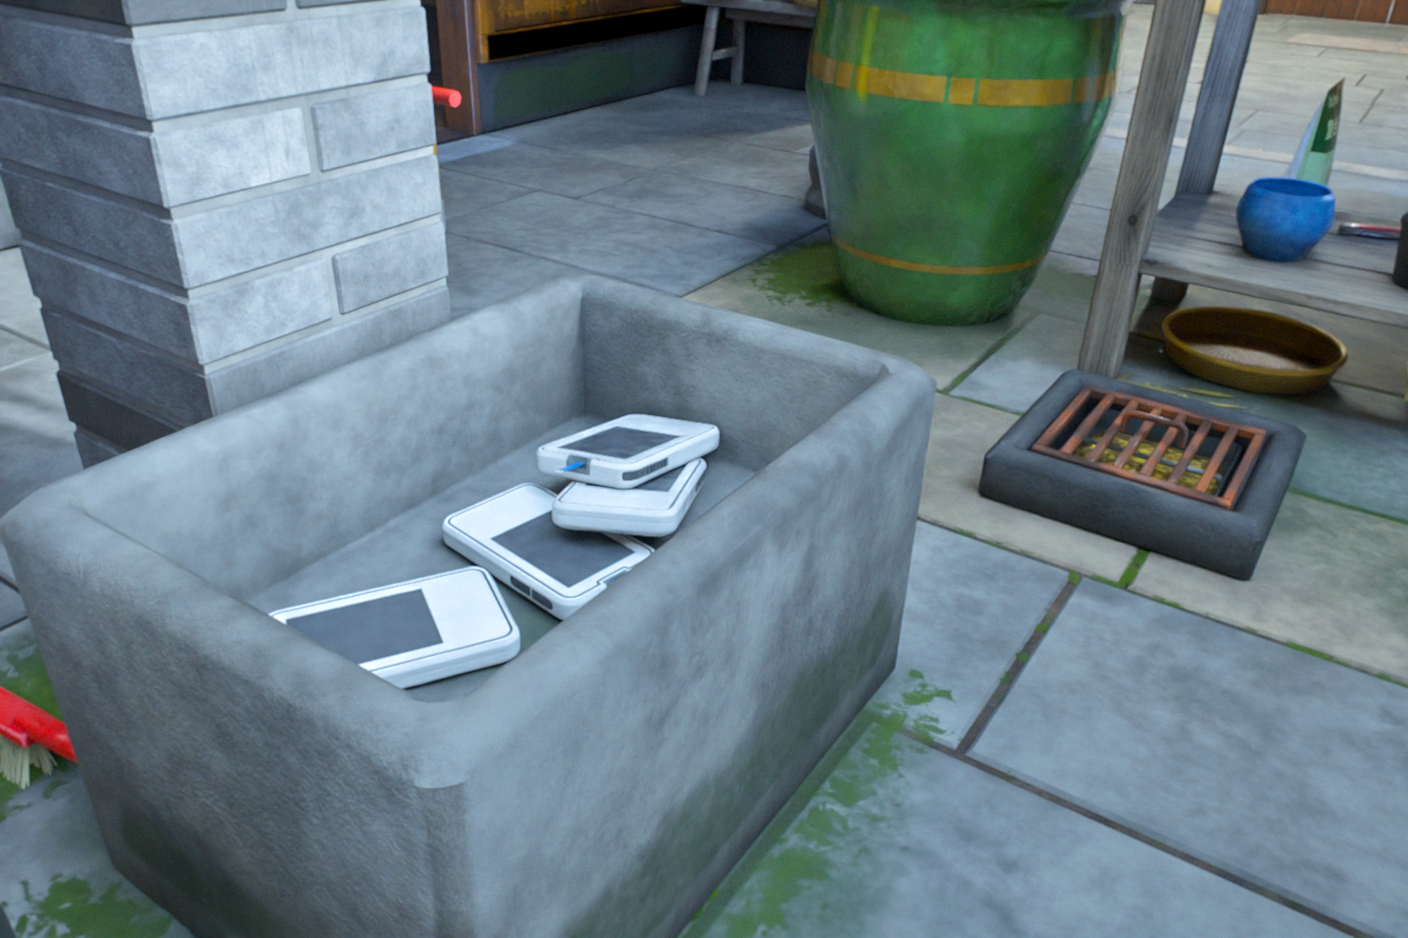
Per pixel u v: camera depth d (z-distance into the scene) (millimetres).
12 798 1007
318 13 895
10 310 2027
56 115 871
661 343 1166
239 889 783
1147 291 2304
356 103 948
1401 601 1340
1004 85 1766
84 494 799
